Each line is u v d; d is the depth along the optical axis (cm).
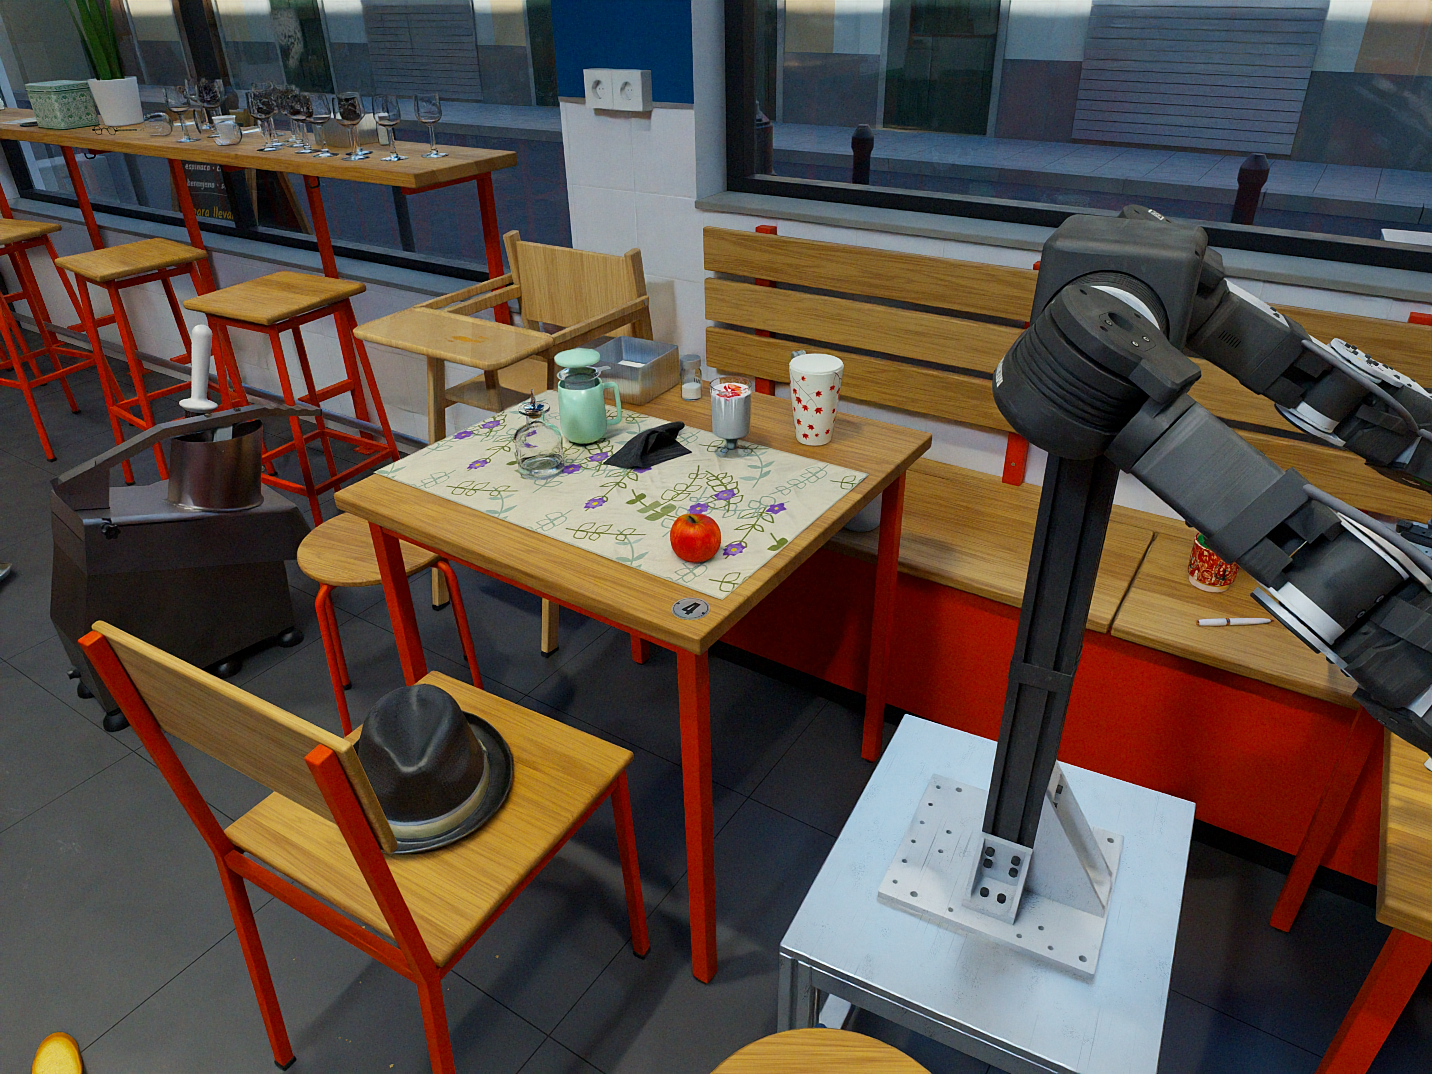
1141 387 65.1
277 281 251.9
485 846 124.1
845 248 204.5
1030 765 105.1
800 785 195.4
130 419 294.8
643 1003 154.4
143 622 209.6
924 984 104.7
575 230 249.7
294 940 165.3
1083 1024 100.2
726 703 217.6
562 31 225.2
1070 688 98.9
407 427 327.9
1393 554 60.1
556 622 231.9
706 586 124.7
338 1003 155.0
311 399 277.9
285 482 254.8
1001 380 70.8
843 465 154.6
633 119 225.3
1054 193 752.2
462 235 662.0
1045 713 102.2
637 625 120.8
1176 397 66.0
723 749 204.8
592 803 131.7
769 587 127.5
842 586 197.0
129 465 314.7
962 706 193.5
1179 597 171.7
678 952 162.4
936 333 201.7
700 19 208.8
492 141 1039.6
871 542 190.0
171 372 403.4
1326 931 163.0
